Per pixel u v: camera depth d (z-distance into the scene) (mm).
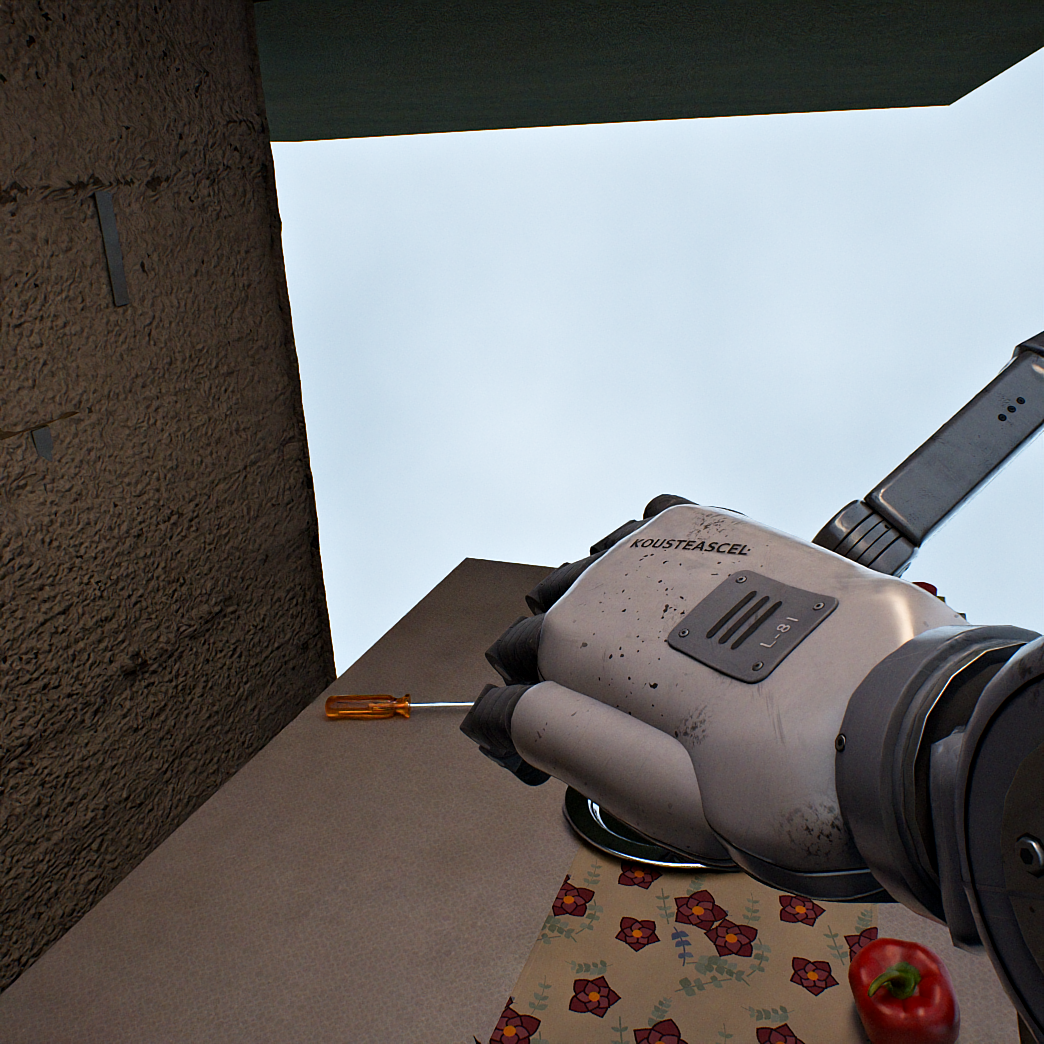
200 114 1417
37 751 1234
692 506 323
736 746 227
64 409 1231
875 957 723
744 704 233
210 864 945
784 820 212
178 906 891
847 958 798
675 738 251
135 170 1312
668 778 243
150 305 1371
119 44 1256
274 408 1667
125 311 1323
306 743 1141
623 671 271
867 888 209
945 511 898
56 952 842
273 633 1734
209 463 1512
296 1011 773
